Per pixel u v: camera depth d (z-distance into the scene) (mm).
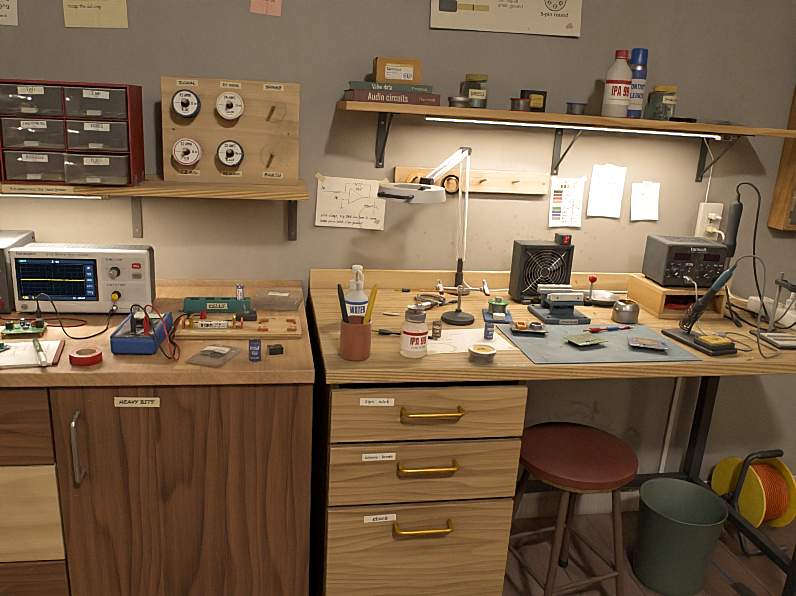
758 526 2236
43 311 1502
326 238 1851
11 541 1300
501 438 1444
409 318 1368
